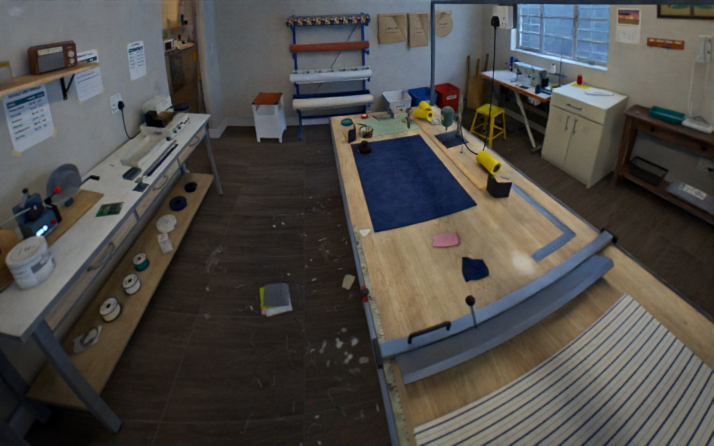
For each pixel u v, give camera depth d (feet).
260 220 4.999
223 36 10.653
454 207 2.761
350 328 2.342
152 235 3.217
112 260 2.418
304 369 1.697
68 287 1.028
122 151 3.538
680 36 3.361
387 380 0.825
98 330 1.325
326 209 5.609
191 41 18.843
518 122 9.189
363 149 4.547
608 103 4.582
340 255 4.016
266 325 2.309
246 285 3.045
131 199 2.424
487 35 12.245
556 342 0.816
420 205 2.926
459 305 1.347
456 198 2.943
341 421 1.120
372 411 1.212
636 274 1.020
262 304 2.644
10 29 1.820
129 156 3.407
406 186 3.415
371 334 1.186
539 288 1.235
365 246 2.275
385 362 0.951
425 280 1.698
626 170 3.874
